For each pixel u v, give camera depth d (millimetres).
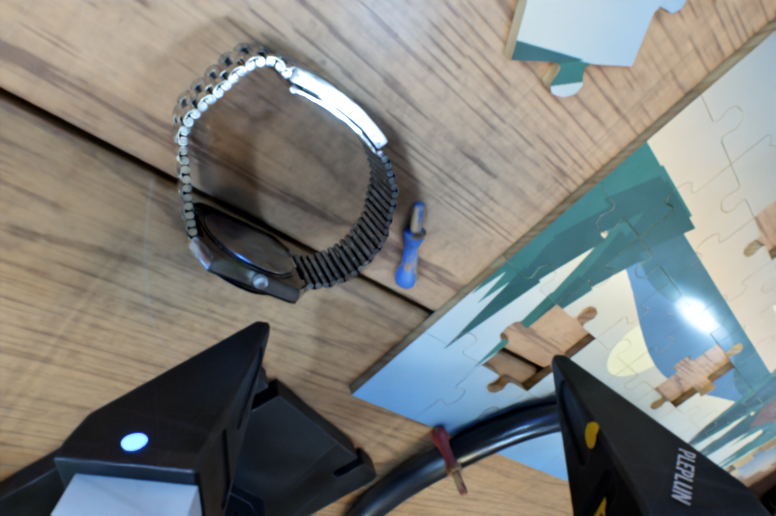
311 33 142
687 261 254
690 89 194
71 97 134
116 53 131
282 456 244
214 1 130
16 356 177
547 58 162
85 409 202
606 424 125
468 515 379
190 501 95
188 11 130
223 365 129
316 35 142
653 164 206
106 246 162
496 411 288
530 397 289
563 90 171
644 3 161
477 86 167
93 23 125
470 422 286
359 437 272
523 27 154
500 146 184
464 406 274
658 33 175
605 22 161
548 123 184
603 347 280
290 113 154
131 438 101
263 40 139
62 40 126
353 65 151
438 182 186
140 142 146
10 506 208
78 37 126
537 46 159
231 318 196
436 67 159
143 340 190
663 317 280
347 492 284
